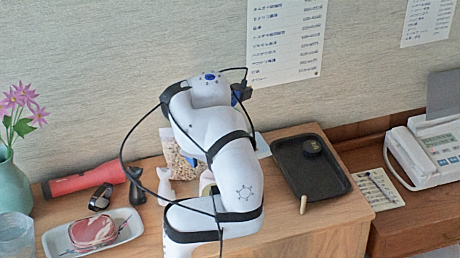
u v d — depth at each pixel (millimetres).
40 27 1603
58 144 1830
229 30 1772
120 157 1231
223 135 1252
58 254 1685
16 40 1605
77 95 1752
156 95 1829
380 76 2039
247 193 1205
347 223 1784
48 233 1715
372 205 1984
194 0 1685
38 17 1586
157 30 1706
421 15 1938
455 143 2106
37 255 1697
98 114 1809
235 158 1208
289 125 2049
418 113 2192
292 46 1863
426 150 2084
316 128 2032
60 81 1711
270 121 2015
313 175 1890
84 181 1820
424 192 2030
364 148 2162
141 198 1799
